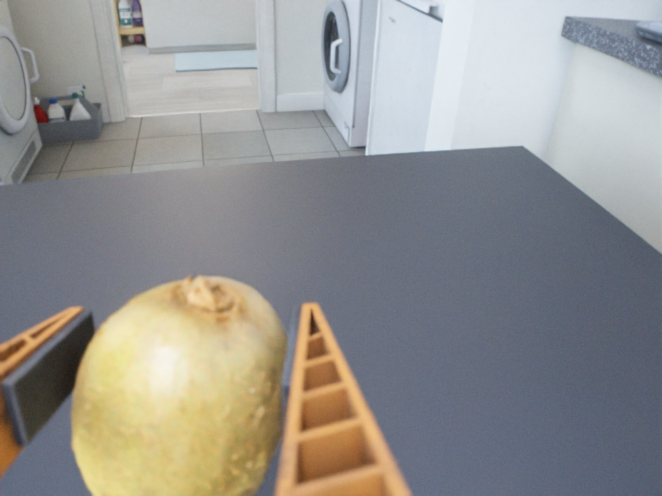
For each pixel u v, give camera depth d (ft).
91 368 0.286
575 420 0.838
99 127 8.592
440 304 1.077
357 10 7.216
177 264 1.156
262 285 1.106
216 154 8.122
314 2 8.864
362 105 8.043
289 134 8.899
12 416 0.264
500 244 1.275
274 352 0.325
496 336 1.002
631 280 1.170
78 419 0.295
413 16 5.280
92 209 1.339
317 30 9.159
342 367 0.263
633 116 2.743
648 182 2.696
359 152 8.380
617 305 1.092
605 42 2.713
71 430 0.784
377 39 6.541
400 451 0.783
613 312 1.072
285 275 1.138
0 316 0.988
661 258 1.251
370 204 1.414
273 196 1.430
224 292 0.333
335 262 1.186
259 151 8.269
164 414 0.269
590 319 1.052
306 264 1.175
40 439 0.766
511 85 3.295
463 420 0.835
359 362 0.934
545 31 3.128
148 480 0.277
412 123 5.642
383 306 1.065
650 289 1.144
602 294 1.123
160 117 9.396
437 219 1.362
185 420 0.272
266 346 0.317
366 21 7.303
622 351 0.976
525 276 1.168
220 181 1.493
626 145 2.821
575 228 1.354
